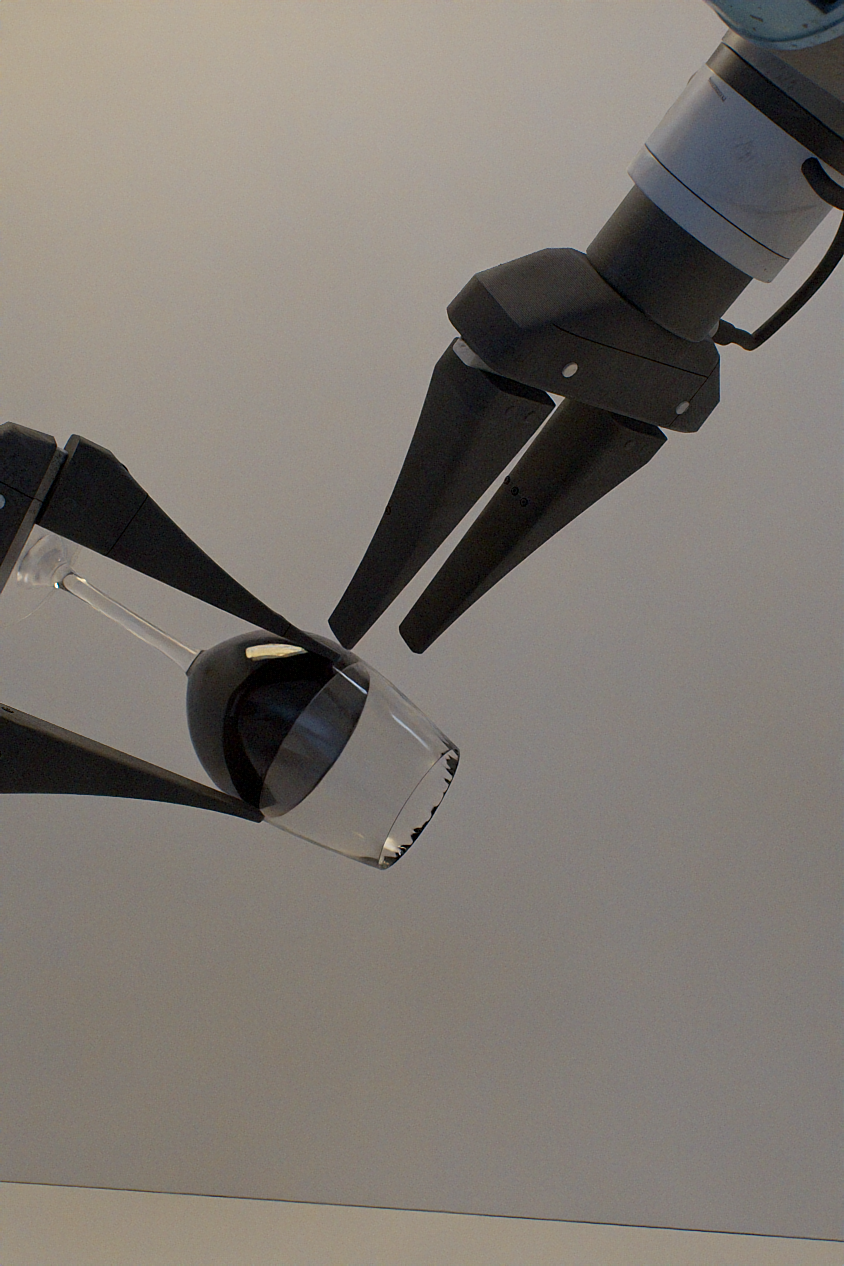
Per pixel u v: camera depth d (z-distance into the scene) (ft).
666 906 3.119
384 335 3.406
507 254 3.387
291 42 3.552
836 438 3.208
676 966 3.098
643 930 3.119
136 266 3.530
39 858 3.351
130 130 3.585
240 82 3.558
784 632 3.164
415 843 3.222
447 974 3.170
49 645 3.423
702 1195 3.024
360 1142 3.147
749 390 3.253
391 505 1.666
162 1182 3.200
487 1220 3.046
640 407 1.620
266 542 3.377
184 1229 2.924
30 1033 3.294
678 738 3.166
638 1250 2.866
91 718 3.381
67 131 3.611
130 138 3.582
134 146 3.577
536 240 3.381
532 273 1.477
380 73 3.504
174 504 3.425
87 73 3.626
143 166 3.565
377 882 3.222
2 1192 3.165
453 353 1.520
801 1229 2.985
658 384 1.604
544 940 3.148
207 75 3.574
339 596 3.331
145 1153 3.215
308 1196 3.147
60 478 1.620
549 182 3.397
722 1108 3.042
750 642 3.172
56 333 3.537
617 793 3.169
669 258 1.468
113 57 3.621
